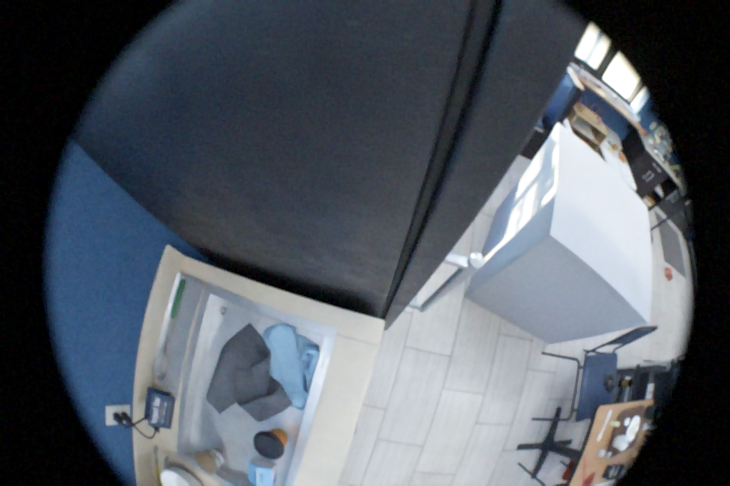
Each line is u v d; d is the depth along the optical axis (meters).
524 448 1.274
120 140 0.190
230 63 0.107
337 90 0.126
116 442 0.342
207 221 0.416
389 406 1.442
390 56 0.097
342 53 0.100
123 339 0.459
